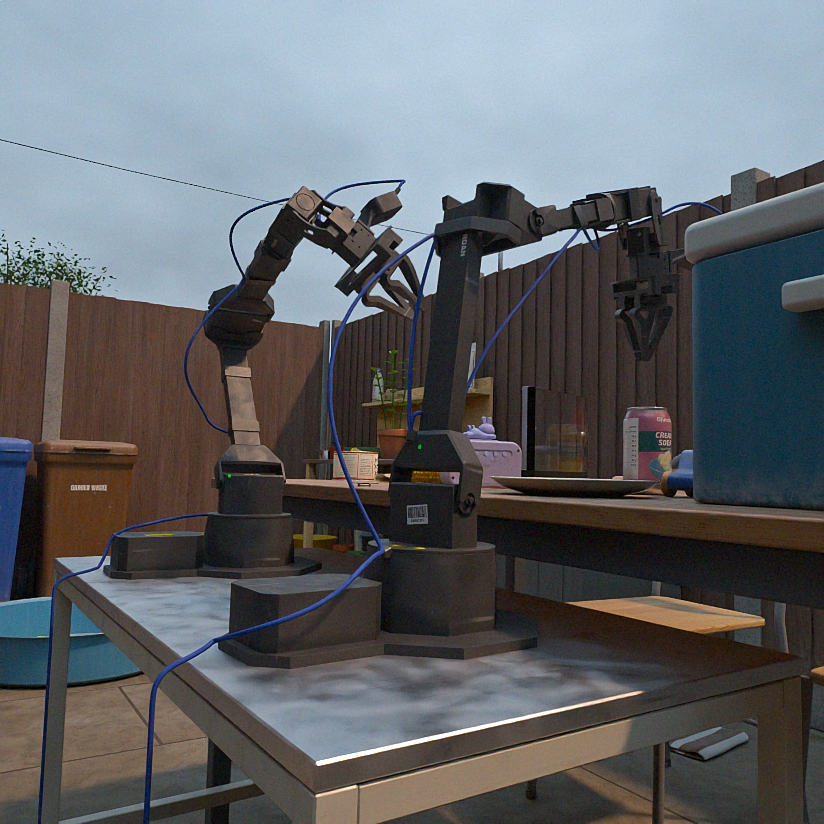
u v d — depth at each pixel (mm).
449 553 646
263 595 566
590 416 3136
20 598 4087
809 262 631
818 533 477
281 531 1066
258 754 441
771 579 520
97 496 3913
